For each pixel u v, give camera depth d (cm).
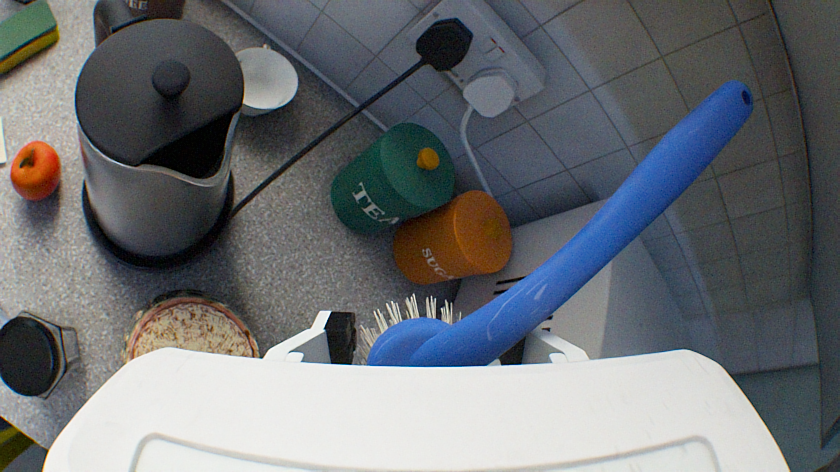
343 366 10.3
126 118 15.7
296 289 43.1
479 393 9.1
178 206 22.9
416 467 7.0
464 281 57.7
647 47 30.8
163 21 17.7
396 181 38.9
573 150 47.1
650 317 44.6
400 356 12.8
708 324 68.9
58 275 25.5
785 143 29.7
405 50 43.1
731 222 43.7
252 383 9.2
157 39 17.1
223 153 21.1
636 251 44.8
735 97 13.0
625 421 7.7
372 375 9.8
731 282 53.6
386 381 9.6
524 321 12.2
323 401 8.8
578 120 42.8
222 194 30.6
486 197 47.8
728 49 25.9
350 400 8.9
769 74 25.0
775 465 5.1
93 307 27.6
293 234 44.2
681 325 56.8
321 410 8.5
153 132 16.9
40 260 24.3
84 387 25.1
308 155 47.6
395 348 12.8
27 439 39.8
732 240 46.2
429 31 32.8
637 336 40.2
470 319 12.5
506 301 12.3
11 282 21.6
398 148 40.0
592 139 44.2
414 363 12.8
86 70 14.2
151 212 22.0
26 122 23.6
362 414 8.4
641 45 30.9
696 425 7.1
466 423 8.1
